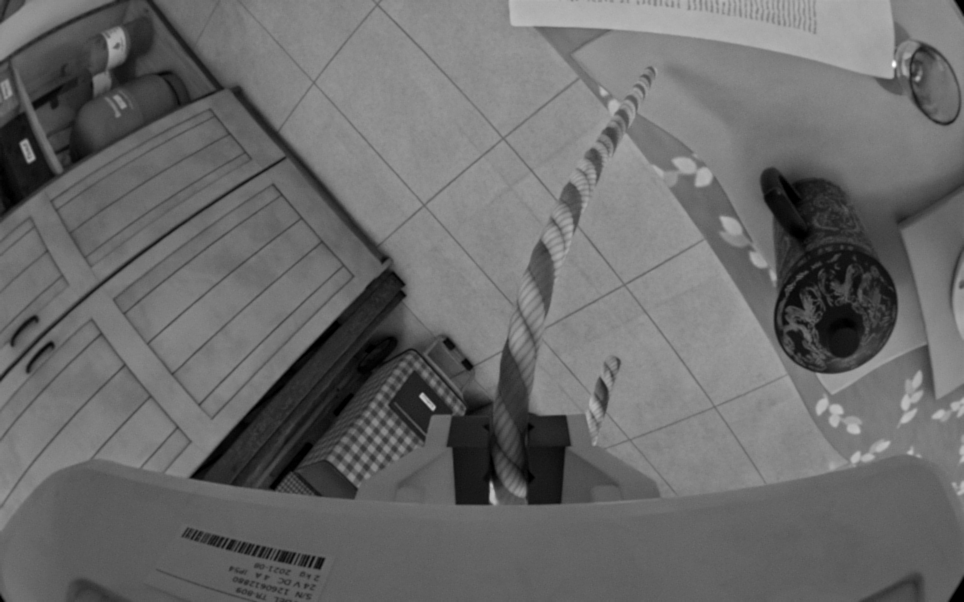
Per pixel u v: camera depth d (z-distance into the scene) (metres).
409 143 1.521
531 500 0.129
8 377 0.787
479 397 1.964
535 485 0.128
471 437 0.129
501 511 0.090
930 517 0.063
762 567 0.069
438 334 1.874
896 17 0.237
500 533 0.084
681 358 1.549
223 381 1.202
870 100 0.290
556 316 1.646
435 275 1.741
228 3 1.464
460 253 1.659
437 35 1.310
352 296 1.570
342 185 1.693
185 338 1.176
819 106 0.314
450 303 1.779
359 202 1.703
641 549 0.078
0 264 0.852
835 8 0.265
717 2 0.307
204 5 1.498
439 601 0.070
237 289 1.331
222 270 1.321
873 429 0.424
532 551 0.079
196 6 1.510
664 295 1.465
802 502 0.081
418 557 0.079
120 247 1.127
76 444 0.872
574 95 1.270
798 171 0.348
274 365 1.310
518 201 1.491
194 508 0.086
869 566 0.060
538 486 0.128
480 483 0.128
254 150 1.539
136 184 1.222
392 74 1.419
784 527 0.076
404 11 1.301
